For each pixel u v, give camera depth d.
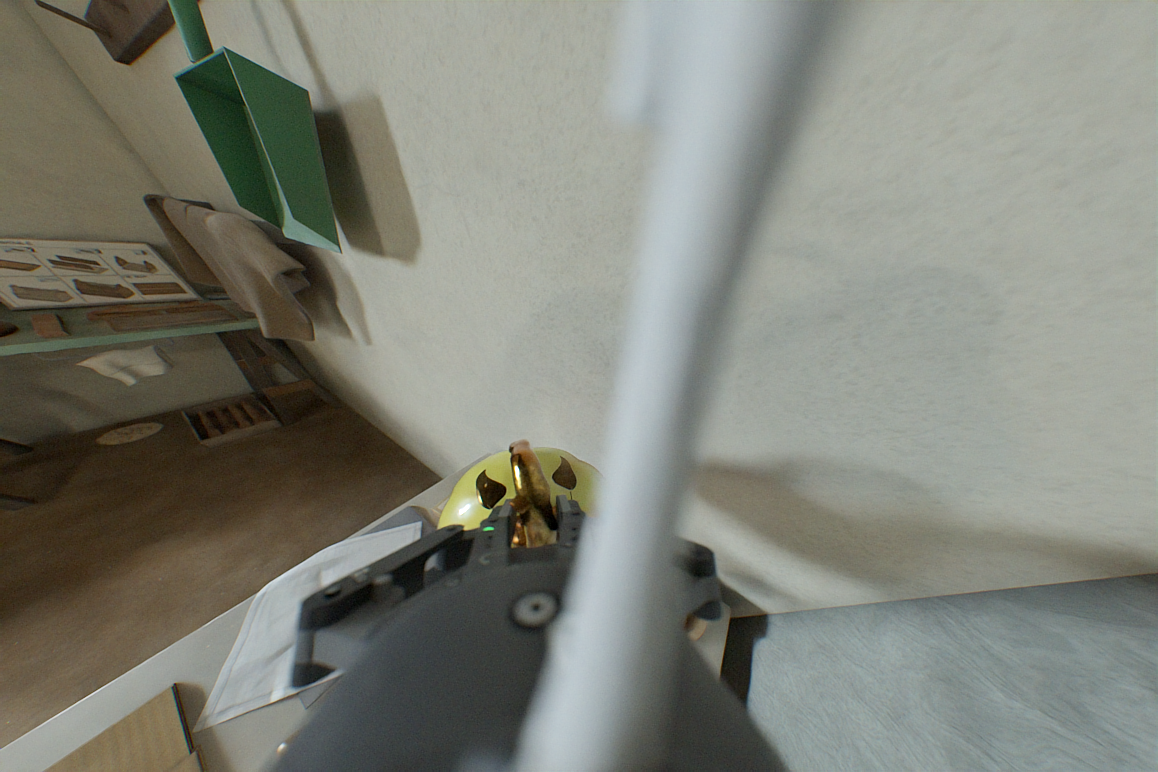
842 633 0.309
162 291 1.167
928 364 0.172
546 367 0.389
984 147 0.123
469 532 0.126
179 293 1.200
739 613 0.476
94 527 0.974
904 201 0.143
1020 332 0.145
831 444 0.231
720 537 0.386
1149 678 0.149
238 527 1.034
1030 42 0.106
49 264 0.992
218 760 0.267
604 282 0.264
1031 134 0.116
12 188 0.929
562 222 0.253
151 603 0.820
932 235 0.144
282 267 0.552
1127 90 0.102
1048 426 0.159
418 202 0.345
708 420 0.287
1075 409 0.150
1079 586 0.189
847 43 0.127
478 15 0.200
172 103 0.598
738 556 0.388
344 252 0.540
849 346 0.188
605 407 0.366
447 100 0.249
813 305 0.187
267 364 1.621
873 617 0.291
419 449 1.248
